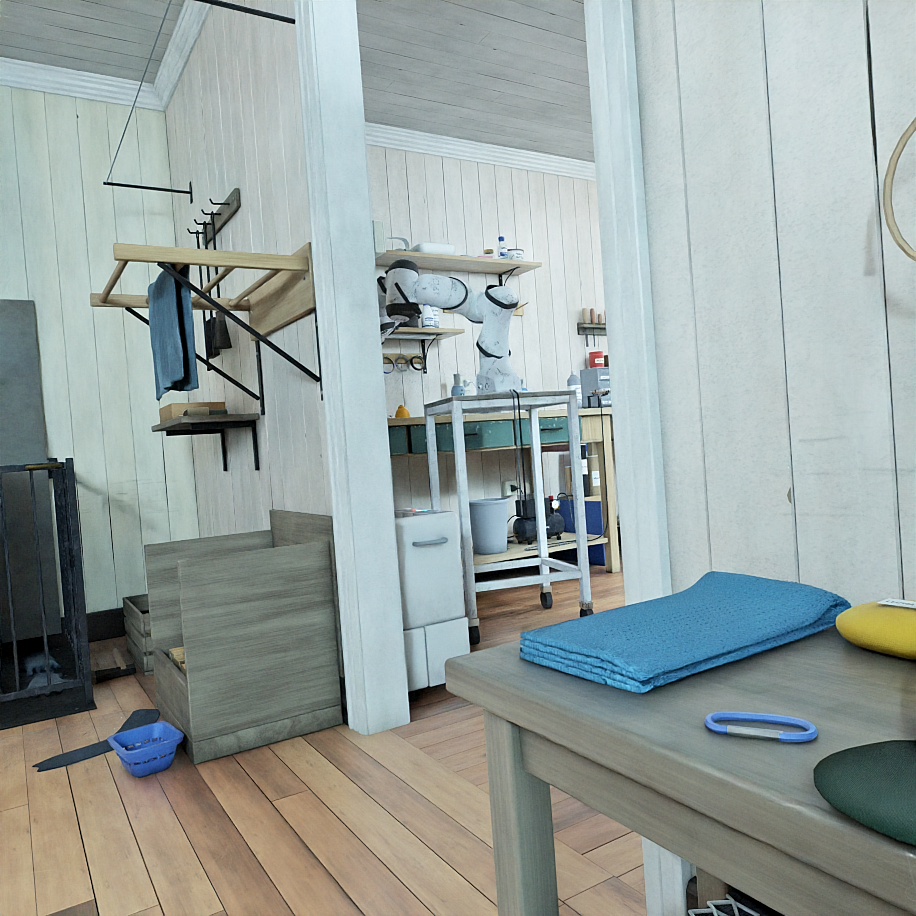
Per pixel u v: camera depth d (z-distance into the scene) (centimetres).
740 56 79.3
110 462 301.8
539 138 394.0
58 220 293.9
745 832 40.8
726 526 85.2
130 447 305.9
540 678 60.5
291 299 195.7
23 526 282.7
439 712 189.1
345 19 178.0
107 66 292.7
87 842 135.9
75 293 296.5
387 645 180.3
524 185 414.3
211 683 169.4
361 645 177.2
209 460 294.3
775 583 73.3
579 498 259.9
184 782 158.5
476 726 177.8
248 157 224.3
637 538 95.7
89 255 299.4
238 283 242.7
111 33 270.8
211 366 221.0
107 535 300.7
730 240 82.0
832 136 71.4
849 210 70.5
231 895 116.0
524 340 411.9
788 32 74.4
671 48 87.0
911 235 65.9
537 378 416.2
